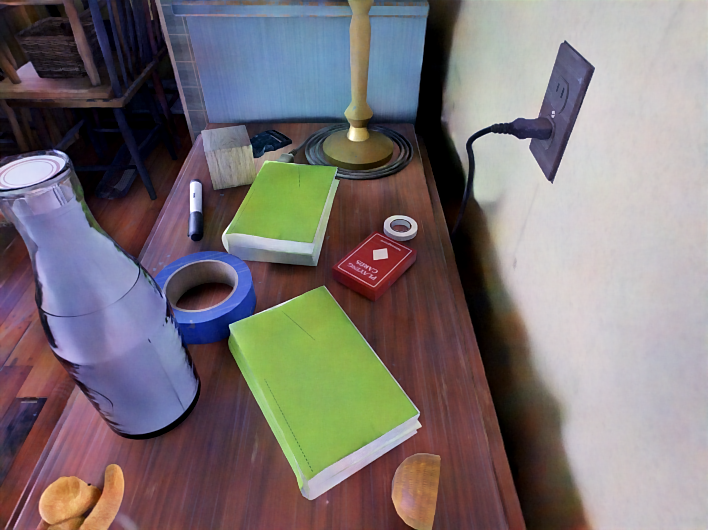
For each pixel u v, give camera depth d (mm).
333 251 604
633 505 334
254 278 566
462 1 816
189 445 411
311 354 435
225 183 702
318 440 370
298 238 562
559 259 448
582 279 405
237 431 421
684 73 282
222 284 558
